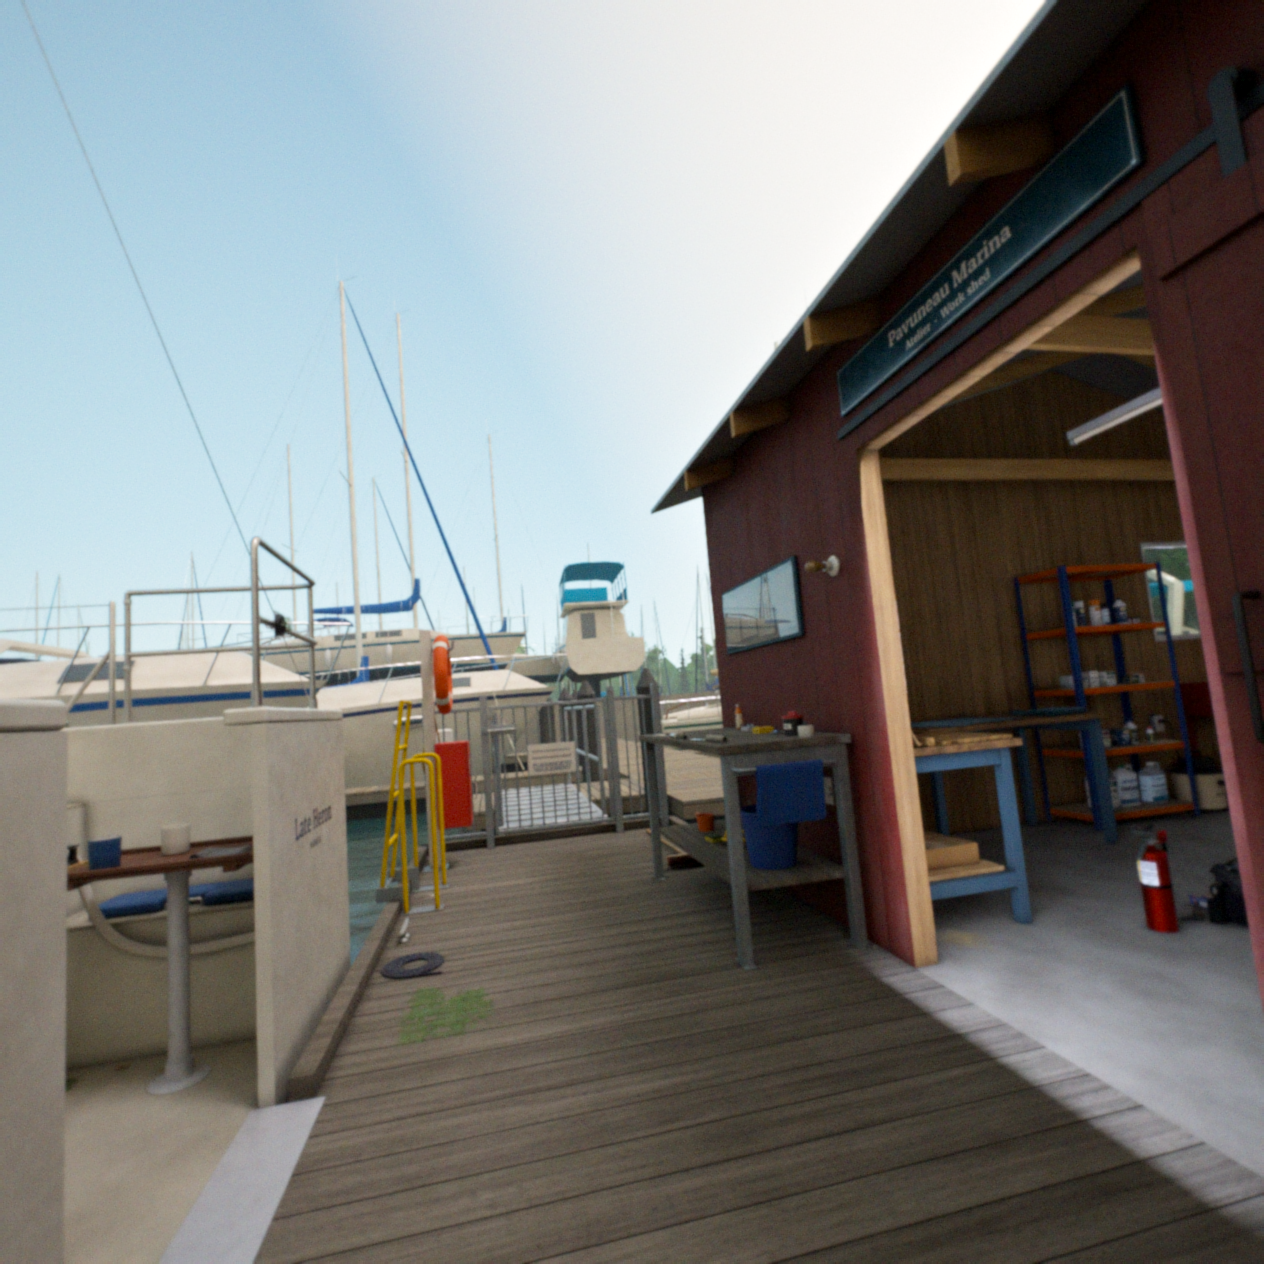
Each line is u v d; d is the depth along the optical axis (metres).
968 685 4.719
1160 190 1.399
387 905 3.627
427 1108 1.823
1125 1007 2.072
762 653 3.698
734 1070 1.892
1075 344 2.691
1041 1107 1.627
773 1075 1.852
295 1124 1.791
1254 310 1.243
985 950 2.584
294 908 2.166
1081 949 2.525
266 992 1.917
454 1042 2.181
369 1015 2.433
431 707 4.806
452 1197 1.477
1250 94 1.261
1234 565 1.300
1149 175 1.454
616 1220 1.375
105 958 2.263
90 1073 2.163
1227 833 4.025
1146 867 2.664
